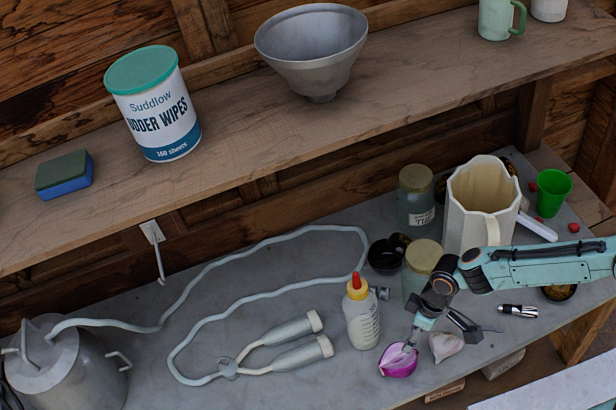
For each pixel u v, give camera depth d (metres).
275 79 0.898
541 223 1.130
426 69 0.854
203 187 0.746
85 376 0.900
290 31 0.824
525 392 0.974
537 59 0.833
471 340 0.755
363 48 0.923
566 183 1.114
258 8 0.956
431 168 1.286
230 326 1.112
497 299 1.053
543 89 1.160
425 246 0.972
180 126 0.763
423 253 0.963
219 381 1.029
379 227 1.229
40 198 0.792
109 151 0.841
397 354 0.964
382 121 0.781
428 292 0.753
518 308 1.010
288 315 1.110
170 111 0.735
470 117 1.244
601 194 1.640
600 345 1.652
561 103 1.479
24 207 0.785
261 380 1.018
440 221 1.212
